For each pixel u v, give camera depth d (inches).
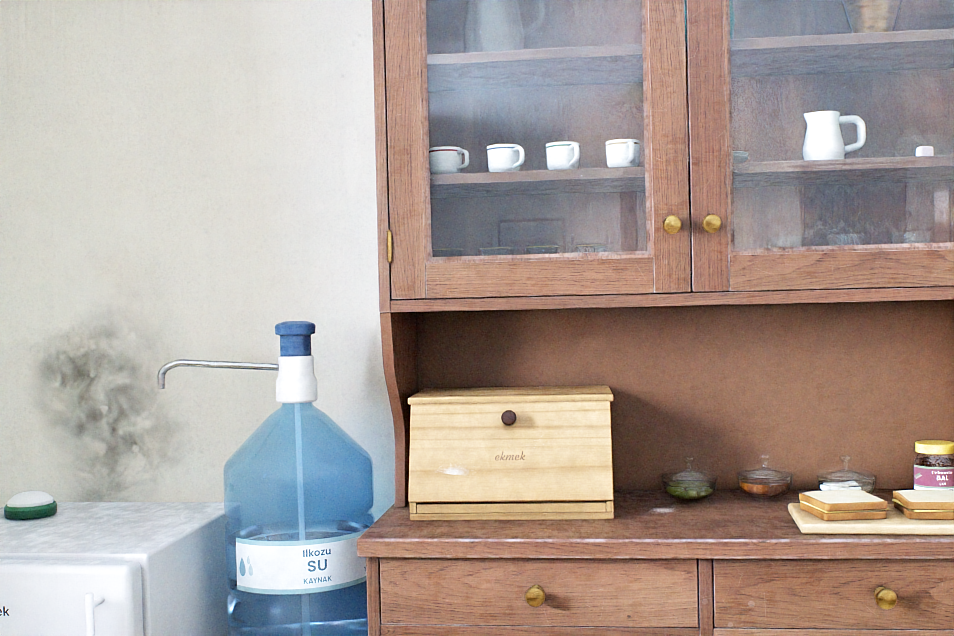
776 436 76.76
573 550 62.55
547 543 62.72
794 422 76.59
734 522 66.11
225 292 82.31
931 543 60.17
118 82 83.02
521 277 69.04
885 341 75.74
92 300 83.58
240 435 82.44
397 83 69.73
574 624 63.33
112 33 83.00
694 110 67.54
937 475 70.75
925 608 60.96
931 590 60.90
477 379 79.21
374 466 81.22
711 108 67.42
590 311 78.14
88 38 83.25
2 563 63.61
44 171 83.87
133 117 82.92
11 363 84.53
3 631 63.05
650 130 67.92
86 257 83.57
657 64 67.76
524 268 69.01
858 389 76.02
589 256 68.56
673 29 67.60
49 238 83.92
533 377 78.73
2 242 84.42
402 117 69.74
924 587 60.94
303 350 73.75
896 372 75.69
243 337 82.23
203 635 73.22
